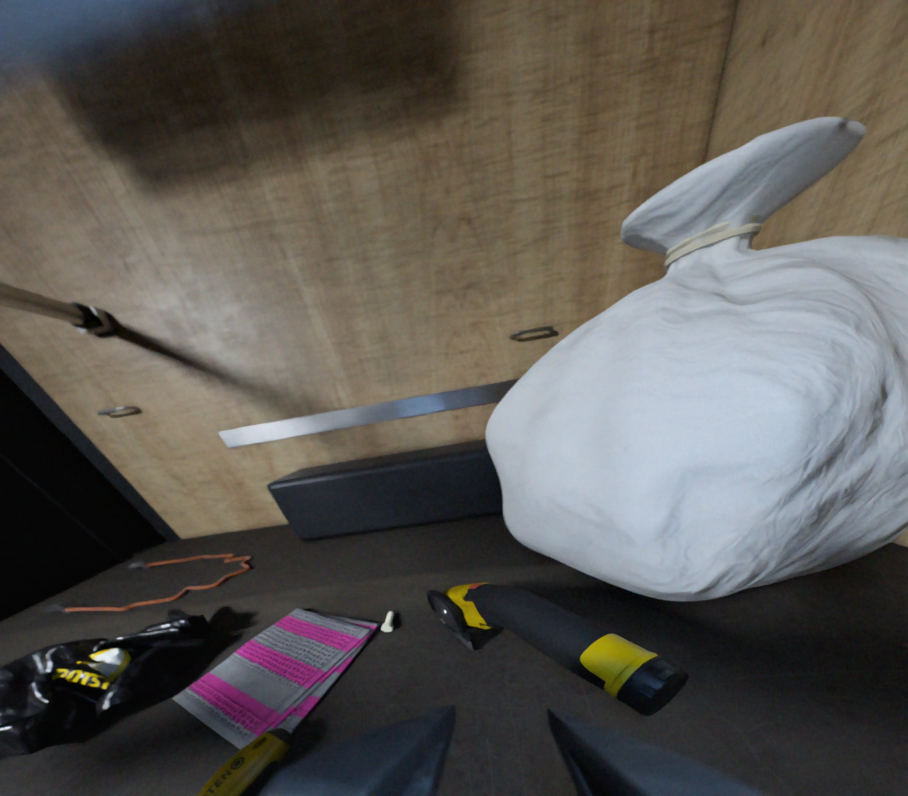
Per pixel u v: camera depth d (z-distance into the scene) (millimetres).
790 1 377
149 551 916
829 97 363
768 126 424
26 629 560
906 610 295
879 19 318
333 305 627
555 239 572
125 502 2534
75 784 265
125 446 801
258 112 479
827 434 181
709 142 501
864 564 365
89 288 606
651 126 492
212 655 402
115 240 564
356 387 722
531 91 470
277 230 559
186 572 702
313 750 259
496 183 528
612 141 501
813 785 188
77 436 788
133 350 671
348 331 655
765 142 196
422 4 425
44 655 392
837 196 375
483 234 566
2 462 2288
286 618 435
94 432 778
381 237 567
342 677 330
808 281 194
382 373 705
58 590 1992
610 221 558
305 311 633
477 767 227
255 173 517
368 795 55
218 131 490
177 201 536
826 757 200
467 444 732
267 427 773
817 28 361
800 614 311
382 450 817
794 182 220
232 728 285
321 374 704
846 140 202
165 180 521
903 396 184
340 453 821
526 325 652
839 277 190
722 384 196
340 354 680
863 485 213
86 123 483
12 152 500
